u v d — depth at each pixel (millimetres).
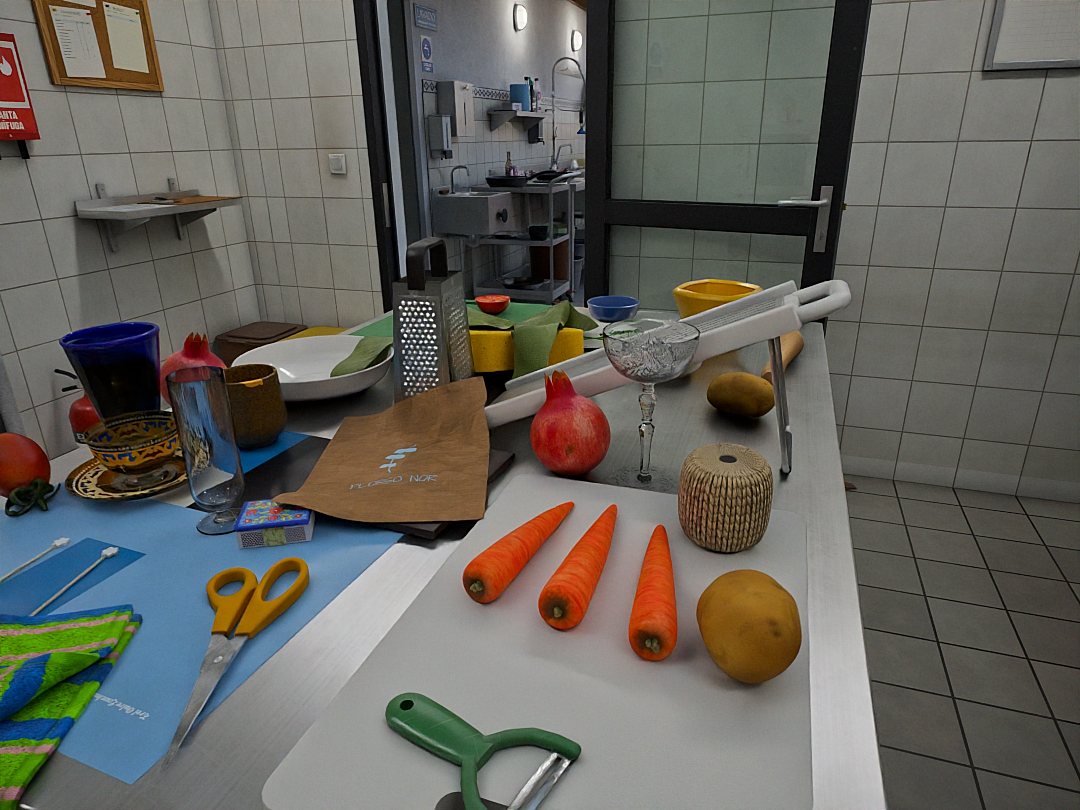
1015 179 2159
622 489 673
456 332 872
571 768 377
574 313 1110
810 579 555
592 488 676
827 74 2028
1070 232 2159
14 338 2261
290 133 2936
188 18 2765
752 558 561
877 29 2142
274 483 723
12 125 2143
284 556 596
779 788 364
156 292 2759
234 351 3011
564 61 6732
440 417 844
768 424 850
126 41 2508
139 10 2545
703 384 989
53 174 2324
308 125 2895
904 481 2595
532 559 564
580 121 6369
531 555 551
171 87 2724
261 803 375
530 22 5804
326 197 2986
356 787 368
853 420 2578
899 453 2565
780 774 372
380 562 586
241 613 518
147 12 2571
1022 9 2006
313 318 3231
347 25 2691
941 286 2328
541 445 697
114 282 2580
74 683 454
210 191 2962
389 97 2954
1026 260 2223
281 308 3273
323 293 3165
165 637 501
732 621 417
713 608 437
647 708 416
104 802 377
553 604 474
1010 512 2376
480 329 1044
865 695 440
